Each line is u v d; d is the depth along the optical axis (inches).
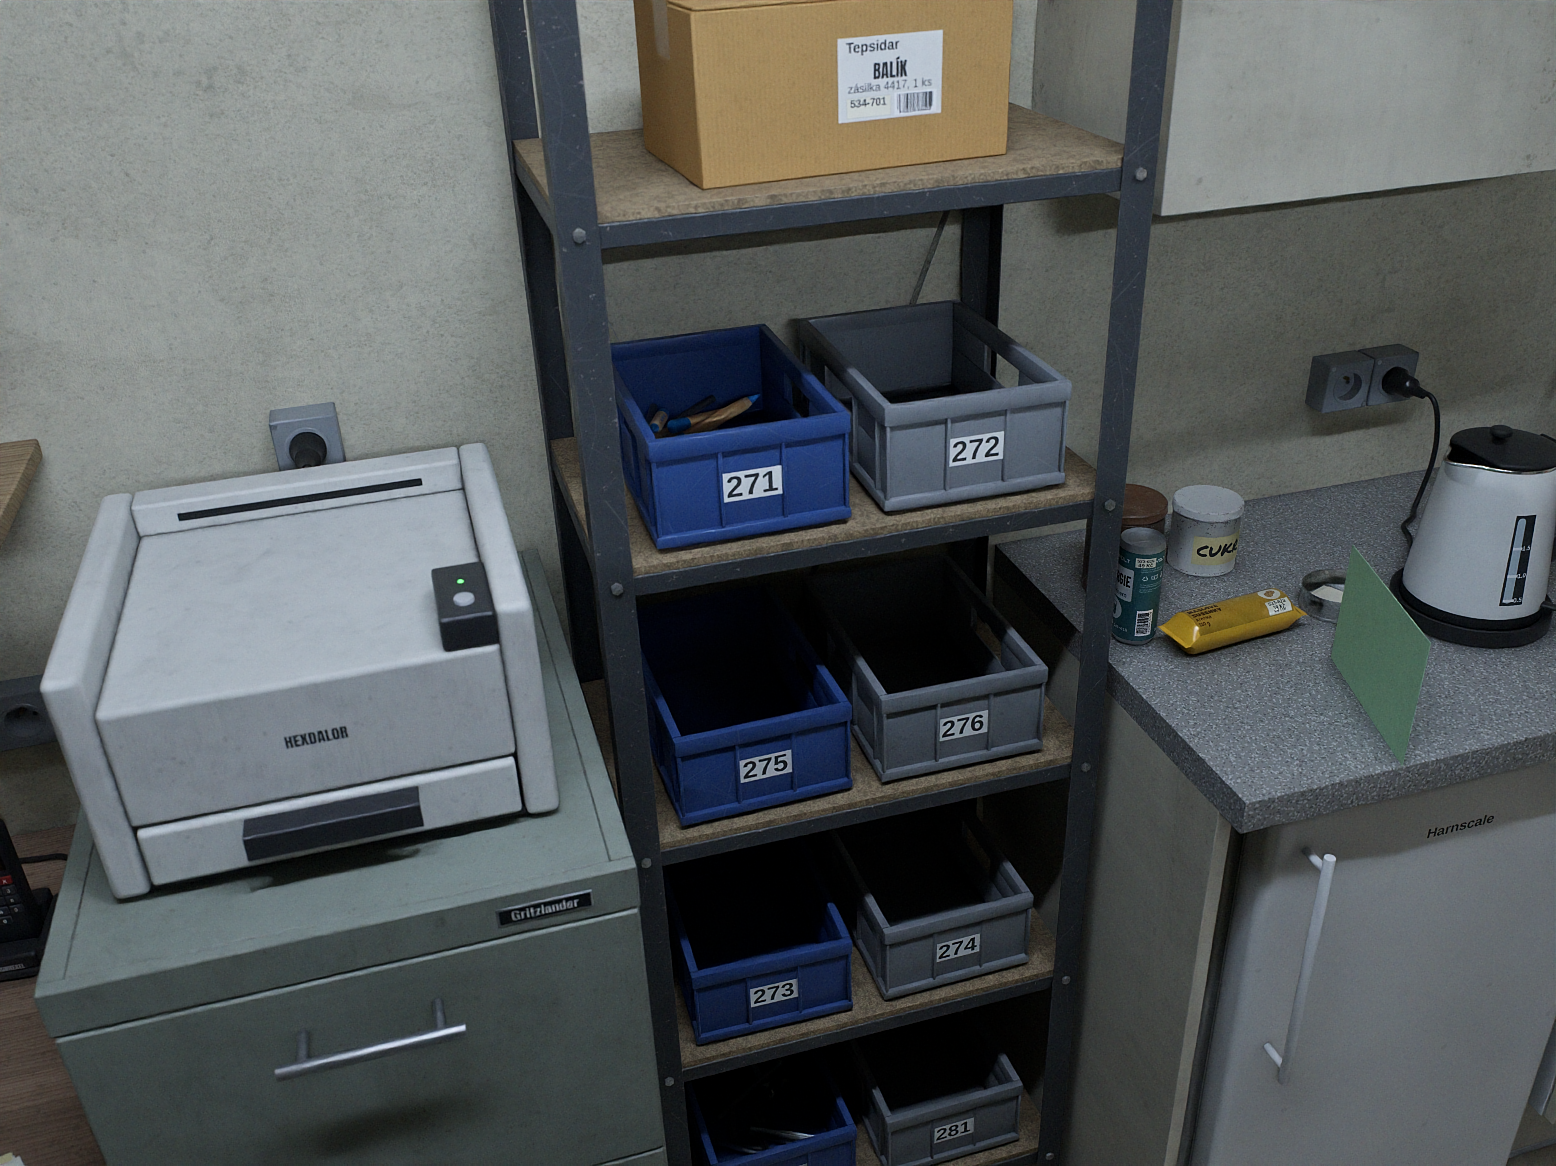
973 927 67.25
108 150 53.16
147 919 43.80
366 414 60.82
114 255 54.94
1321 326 73.17
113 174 53.59
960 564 73.05
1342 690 60.21
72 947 42.81
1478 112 55.83
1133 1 53.16
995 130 49.93
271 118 54.25
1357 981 63.88
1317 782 54.62
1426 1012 66.66
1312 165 54.80
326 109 54.66
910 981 67.68
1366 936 62.47
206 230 55.48
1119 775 63.89
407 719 44.02
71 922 43.81
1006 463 54.93
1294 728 57.87
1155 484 74.93
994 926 67.68
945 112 48.98
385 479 53.15
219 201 55.11
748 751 58.26
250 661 43.43
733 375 62.19
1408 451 78.95
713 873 75.45
